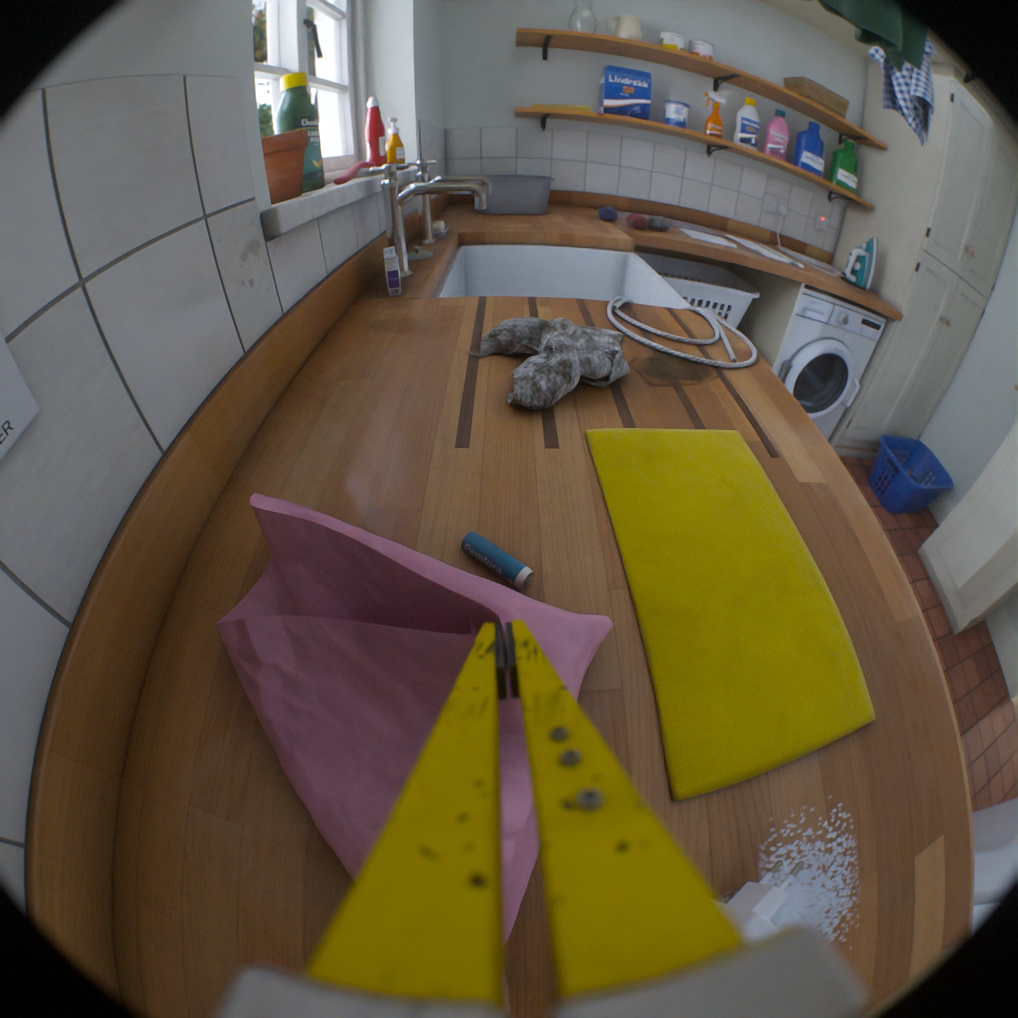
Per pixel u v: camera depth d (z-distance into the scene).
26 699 0.085
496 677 0.084
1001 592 0.733
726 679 0.202
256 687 0.163
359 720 0.152
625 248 0.989
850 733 0.167
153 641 0.203
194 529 0.263
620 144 1.221
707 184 1.306
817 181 1.030
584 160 1.296
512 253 1.002
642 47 0.743
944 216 0.652
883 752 0.151
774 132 0.941
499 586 0.209
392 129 0.727
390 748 0.148
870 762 0.149
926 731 0.149
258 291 0.335
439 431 0.352
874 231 1.063
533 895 0.131
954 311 0.958
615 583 0.253
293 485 0.309
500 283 1.071
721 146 1.061
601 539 0.276
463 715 0.061
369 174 0.633
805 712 0.179
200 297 0.248
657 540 0.270
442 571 0.215
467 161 1.309
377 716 0.151
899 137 0.618
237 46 0.142
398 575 0.145
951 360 1.159
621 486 0.305
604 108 1.003
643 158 1.259
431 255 0.765
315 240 0.435
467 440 0.344
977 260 0.705
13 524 0.097
